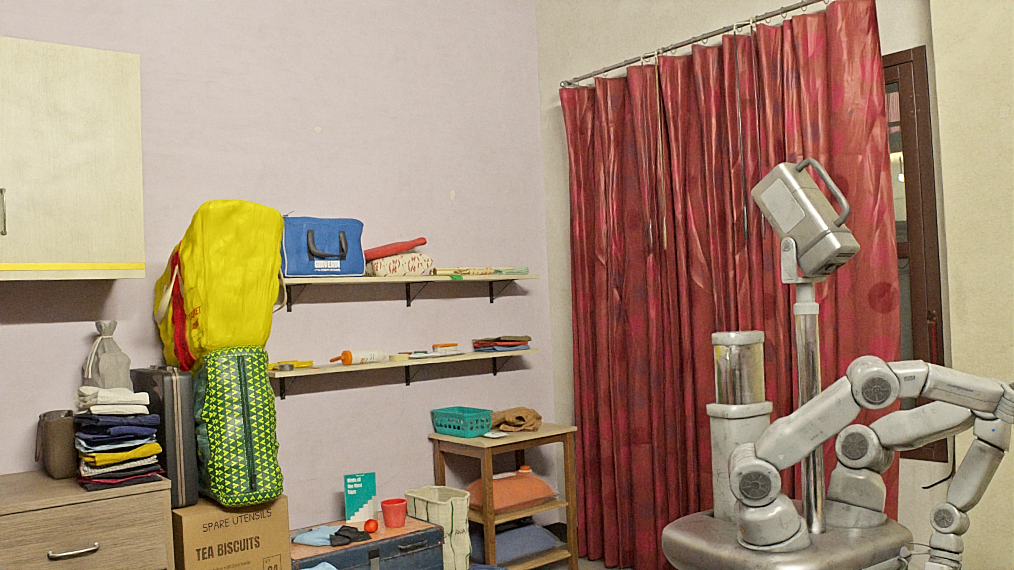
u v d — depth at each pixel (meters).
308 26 3.463
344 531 3.104
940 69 2.525
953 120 2.500
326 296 3.472
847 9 2.813
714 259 3.267
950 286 2.524
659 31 3.656
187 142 3.119
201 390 2.649
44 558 2.253
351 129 3.579
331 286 3.489
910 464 2.820
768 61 3.049
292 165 3.395
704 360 3.350
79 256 2.511
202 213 2.570
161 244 3.044
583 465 3.938
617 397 3.759
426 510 3.375
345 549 2.919
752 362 2.016
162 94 3.064
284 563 2.735
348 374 3.524
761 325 3.131
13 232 2.394
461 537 3.401
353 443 3.525
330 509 3.442
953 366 2.522
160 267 3.038
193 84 3.141
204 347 2.664
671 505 3.502
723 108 3.261
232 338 2.696
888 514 2.743
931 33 2.721
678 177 3.405
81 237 2.517
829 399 1.661
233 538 2.626
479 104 4.039
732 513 1.989
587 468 3.877
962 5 2.463
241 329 2.702
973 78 2.447
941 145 2.532
